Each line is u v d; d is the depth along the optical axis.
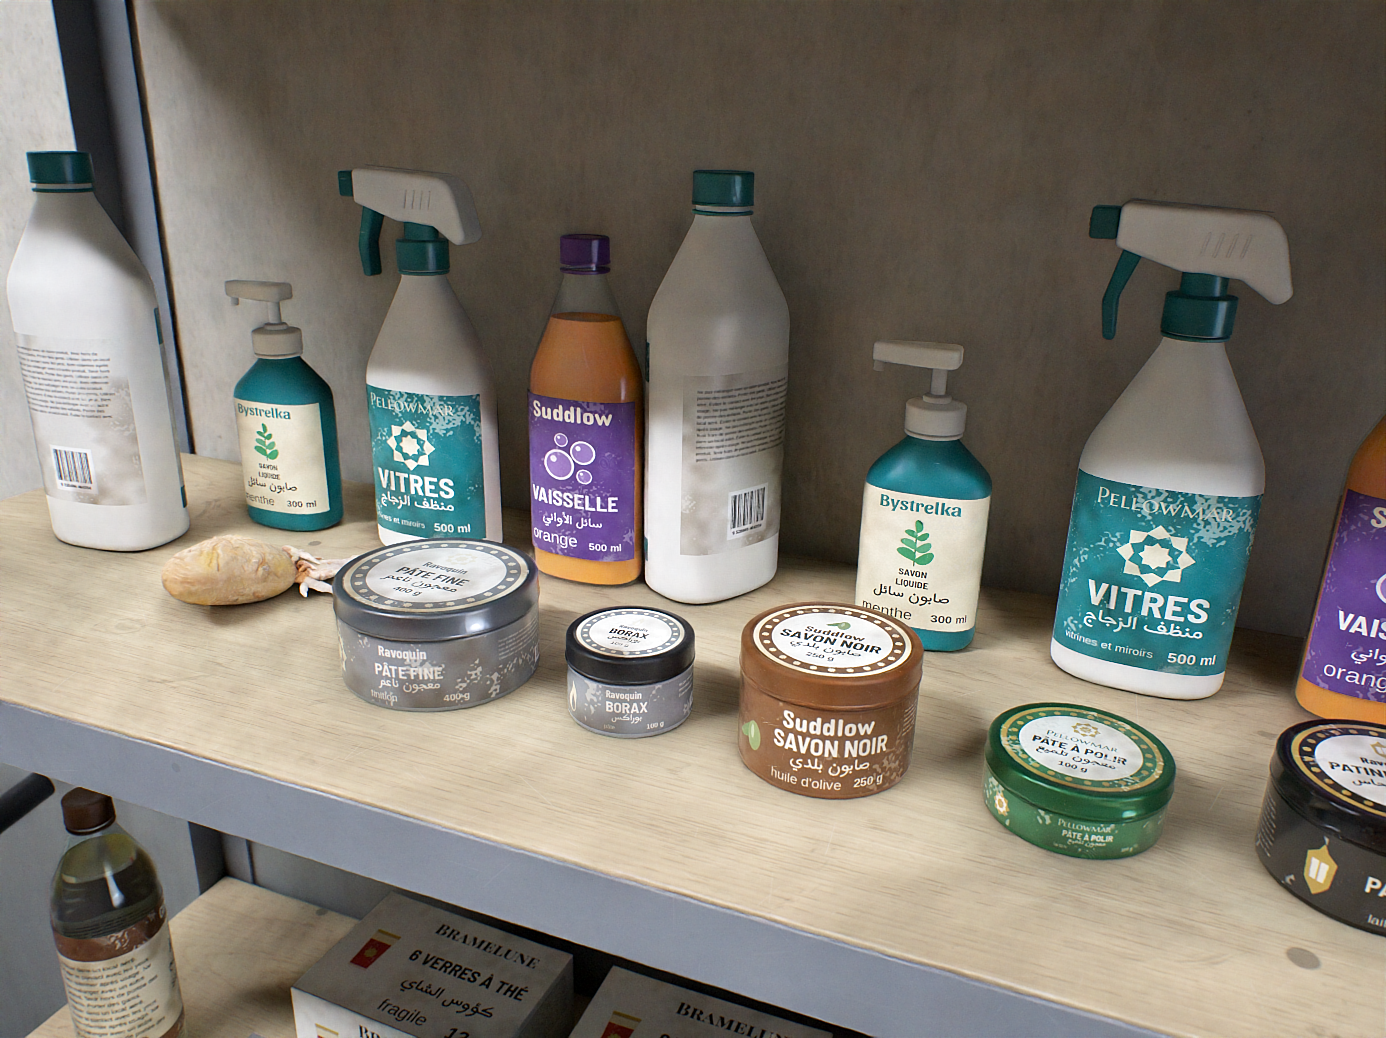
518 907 0.477
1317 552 0.664
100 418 0.723
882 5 0.658
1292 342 0.634
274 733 0.546
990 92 0.651
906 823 0.487
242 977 1.022
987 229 0.676
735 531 0.688
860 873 0.454
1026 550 0.731
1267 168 0.611
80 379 0.714
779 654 0.505
